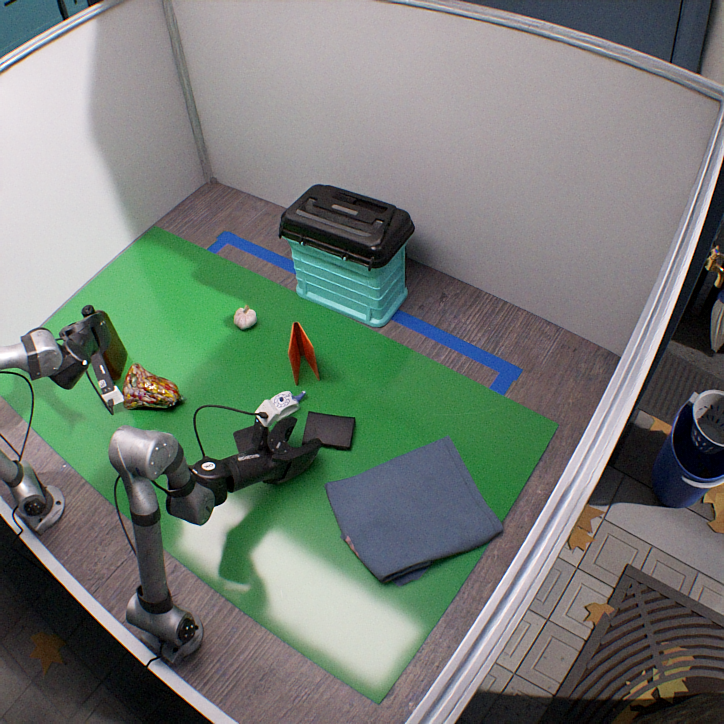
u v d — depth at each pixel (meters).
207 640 1.066
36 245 1.447
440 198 1.405
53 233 1.480
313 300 1.543
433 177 1.369
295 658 1.043
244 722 0.969
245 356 1.460
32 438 1.354
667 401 2.153
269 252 1.675
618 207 1.119
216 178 1.883
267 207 1.797
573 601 1.754
